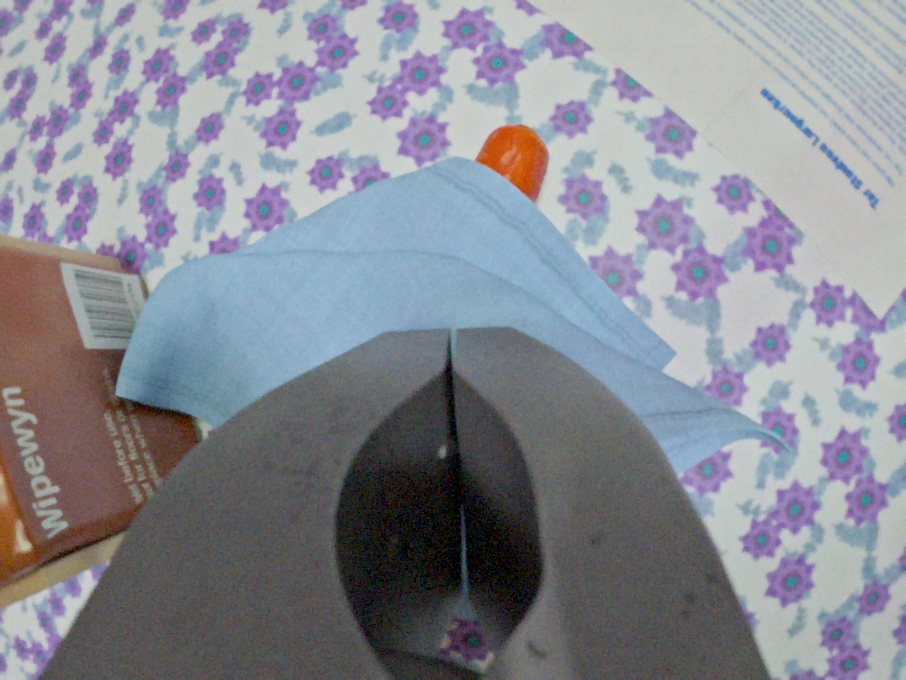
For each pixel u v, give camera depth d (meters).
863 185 0.156
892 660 0.153
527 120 0.180
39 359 0.136
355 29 0.192
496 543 0.079
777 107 0.162
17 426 0.119
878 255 0.156
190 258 0.205
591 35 0.175
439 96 0.186
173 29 0.210
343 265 0.178
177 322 0.174
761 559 0.165
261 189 0.199
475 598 0.107
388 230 0.175
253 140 0.200
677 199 0.170
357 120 0.192
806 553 0.161
